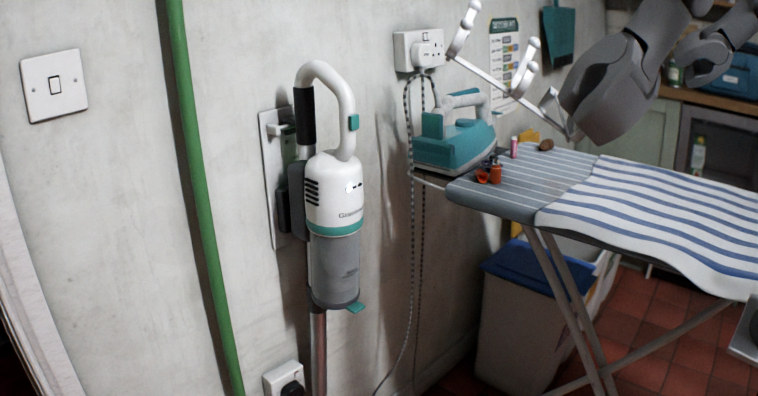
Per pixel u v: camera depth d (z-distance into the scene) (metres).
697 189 0.624
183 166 0.734
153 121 0.690
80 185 0.640
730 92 1.164
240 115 0.778
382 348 1.181
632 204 0.629
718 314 1.237
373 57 0.936
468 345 1.508
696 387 0.972
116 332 0.714
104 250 0.680
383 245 1.077
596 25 1.878
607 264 1.353
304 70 0.724
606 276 1.412
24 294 0.595
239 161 0.795
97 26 0.609
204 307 0.810
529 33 1.370
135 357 0.743
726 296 0.382
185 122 0.675
